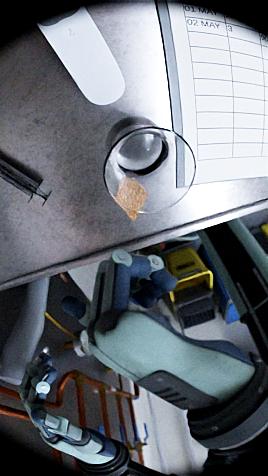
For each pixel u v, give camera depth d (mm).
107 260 140
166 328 94
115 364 102
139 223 266
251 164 228
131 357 89
